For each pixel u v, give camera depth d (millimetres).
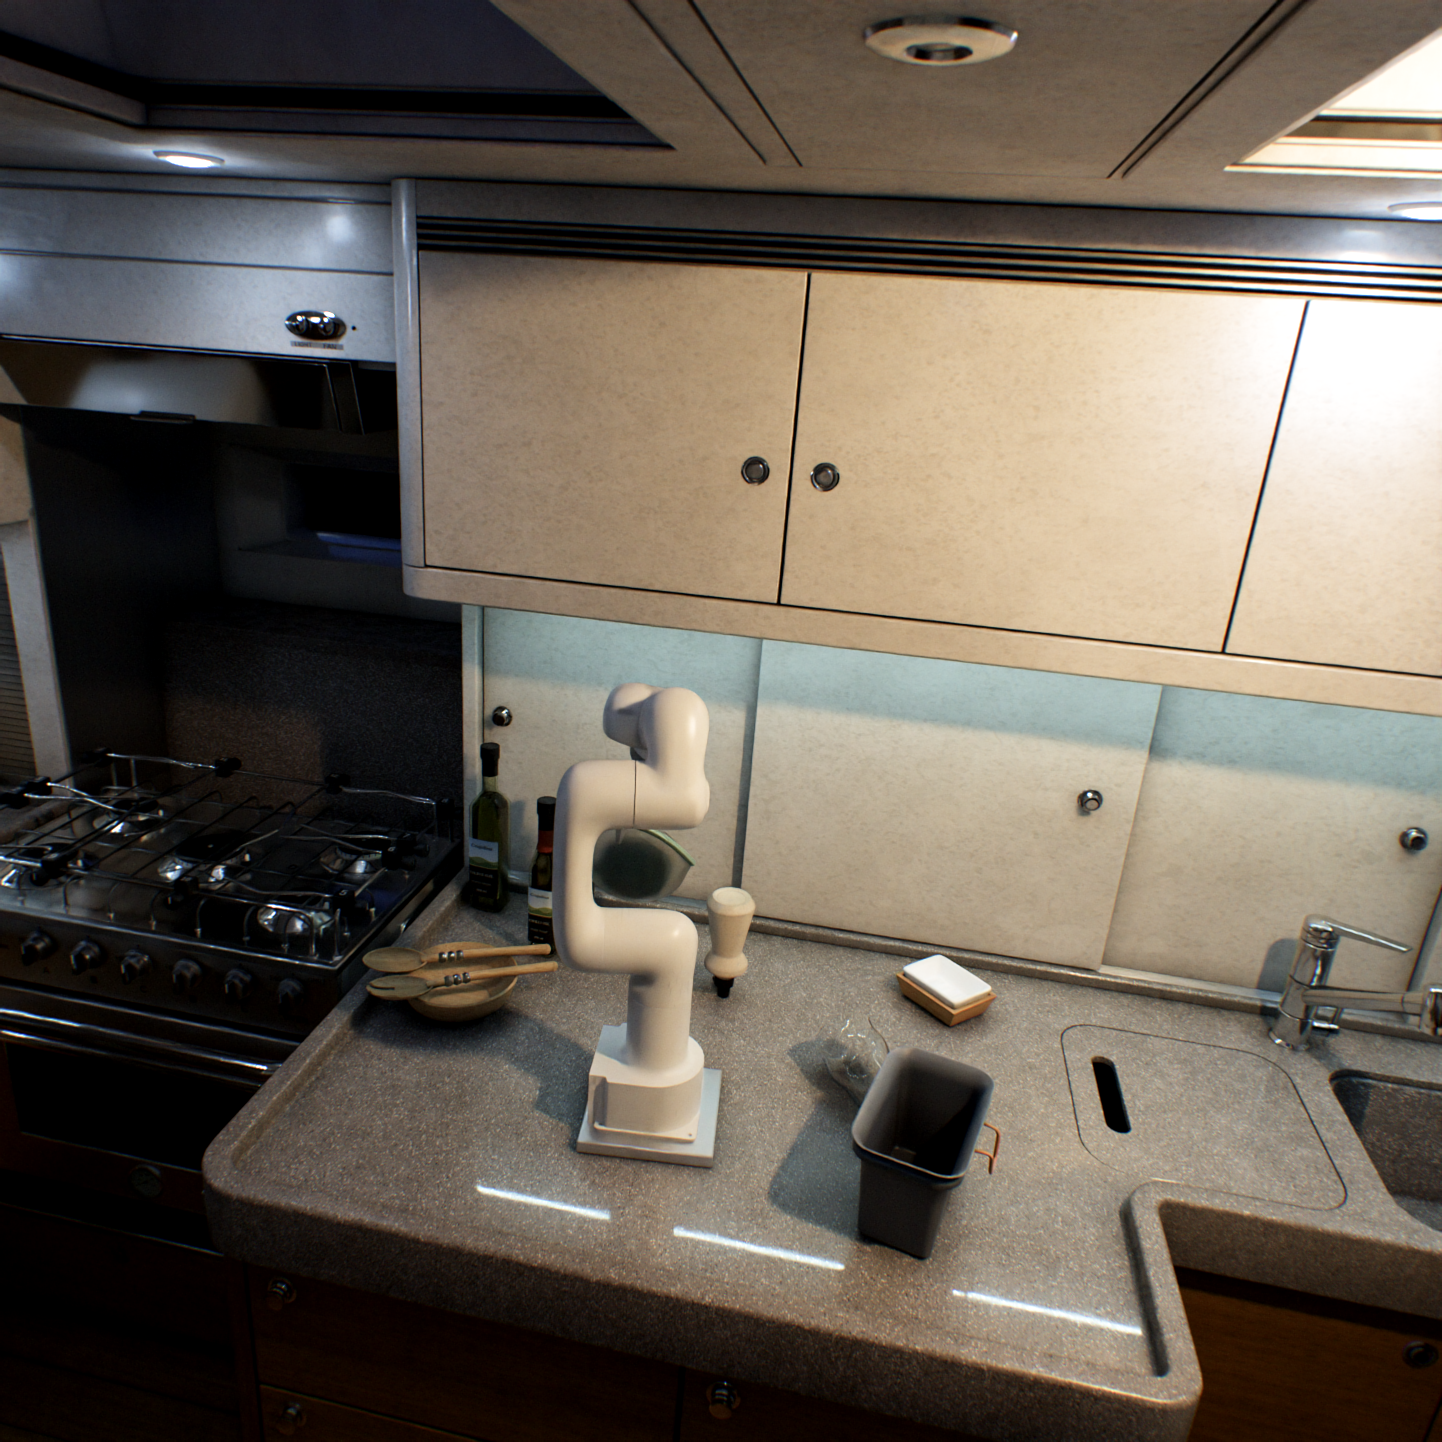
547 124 1075
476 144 1096
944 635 1457
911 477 1400
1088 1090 1516
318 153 1261
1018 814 1715
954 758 1707
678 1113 1345
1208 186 1080
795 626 1496
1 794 1918
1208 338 1279
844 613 1480
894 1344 1074
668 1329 1128
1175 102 757
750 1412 1163
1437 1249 1237
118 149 1340
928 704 1687
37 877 1663
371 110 1107
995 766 1697
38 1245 2007
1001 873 1753
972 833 1741
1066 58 667
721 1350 1122
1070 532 1381
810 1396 1137
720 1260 1192
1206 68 668
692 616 1523
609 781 1203
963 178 1131
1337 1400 1345
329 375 1616
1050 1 565
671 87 787
